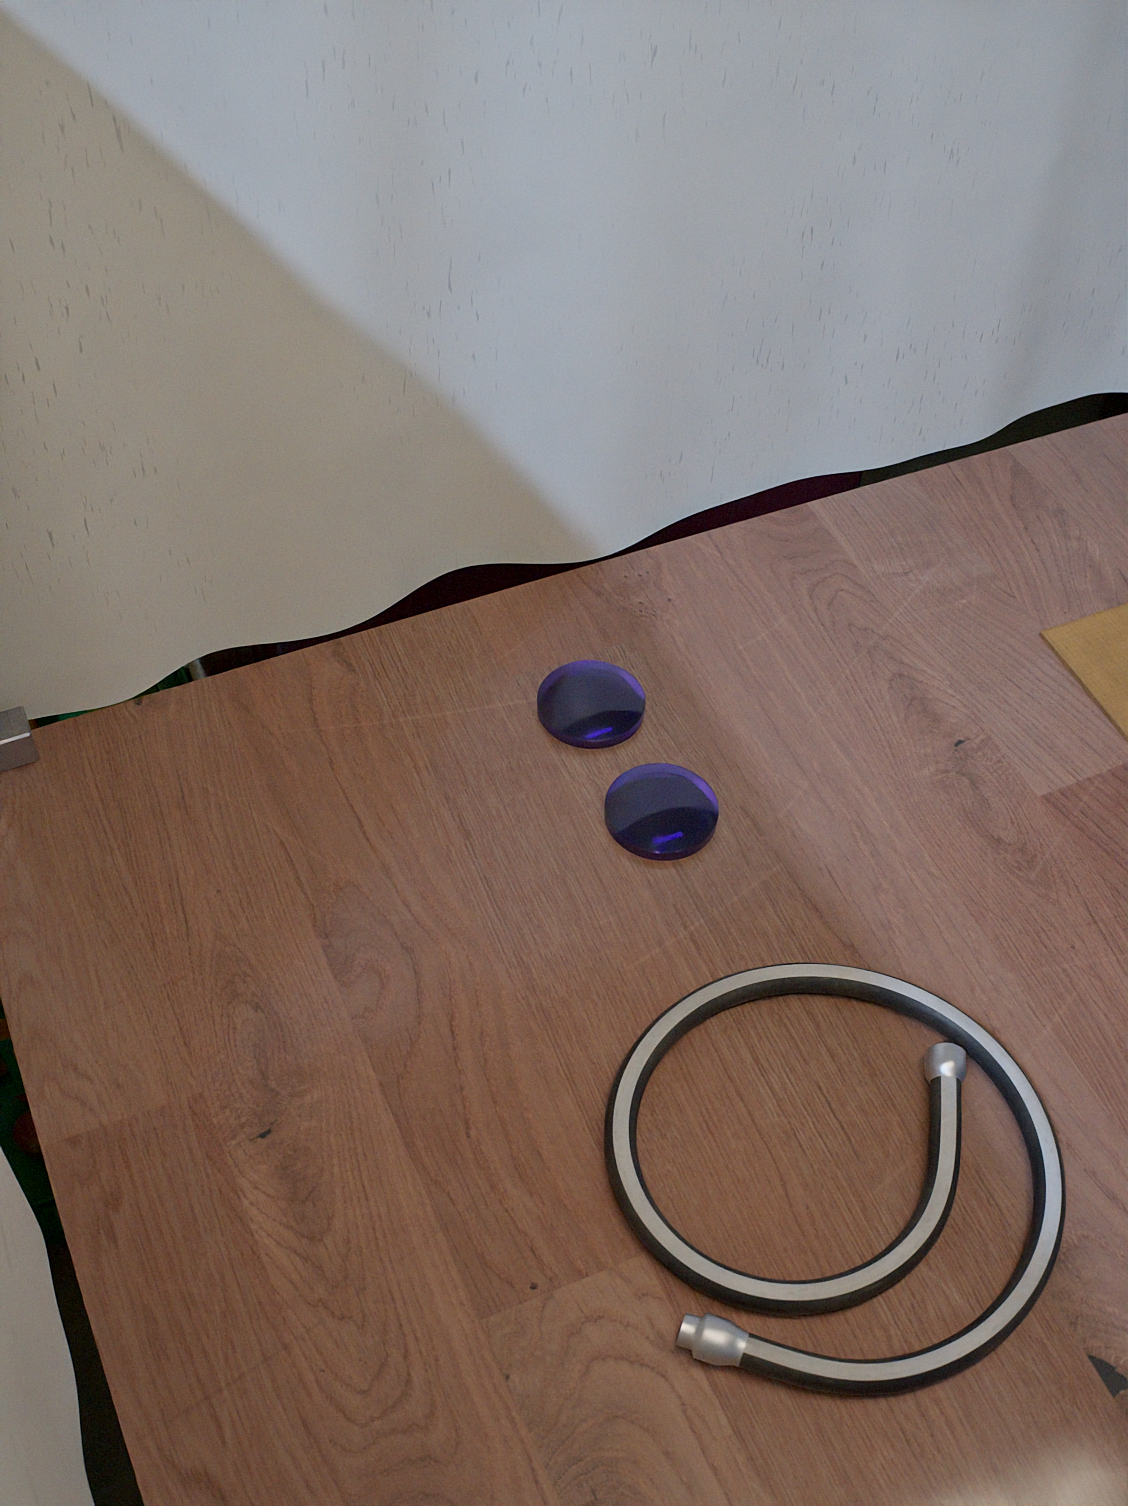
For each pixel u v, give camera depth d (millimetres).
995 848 992
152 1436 754
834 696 1073
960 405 1211
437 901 962
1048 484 1218
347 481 1016
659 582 1140
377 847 988
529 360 1021
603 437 1075
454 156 902
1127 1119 871
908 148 1017
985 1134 866
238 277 886
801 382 1141
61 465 914
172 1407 764
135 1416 760
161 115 803
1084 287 1192
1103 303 1218
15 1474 521
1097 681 1079
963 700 1072
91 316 863
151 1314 795
